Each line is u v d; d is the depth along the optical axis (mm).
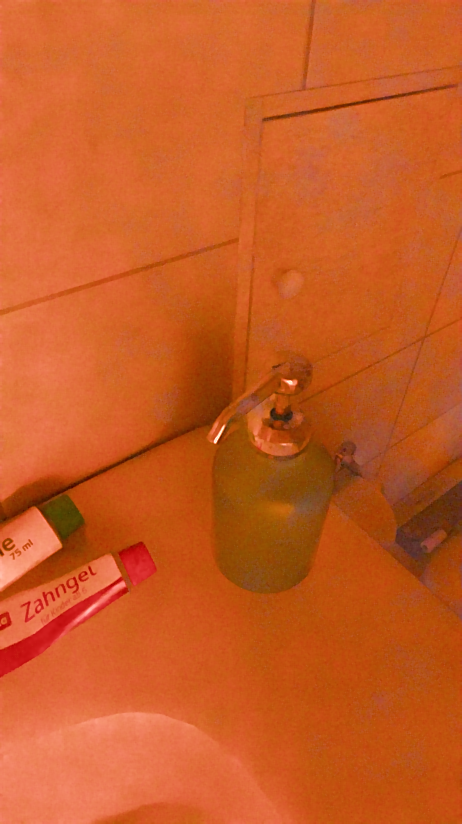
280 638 320
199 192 328
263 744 278
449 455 996
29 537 333
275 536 293
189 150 307
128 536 368
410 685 302
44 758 293
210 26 275
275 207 368
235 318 411
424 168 447
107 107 266
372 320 535
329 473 297
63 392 350
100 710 289
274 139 335
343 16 320
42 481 384
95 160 277
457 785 268
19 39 228
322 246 422
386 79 366
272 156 341
